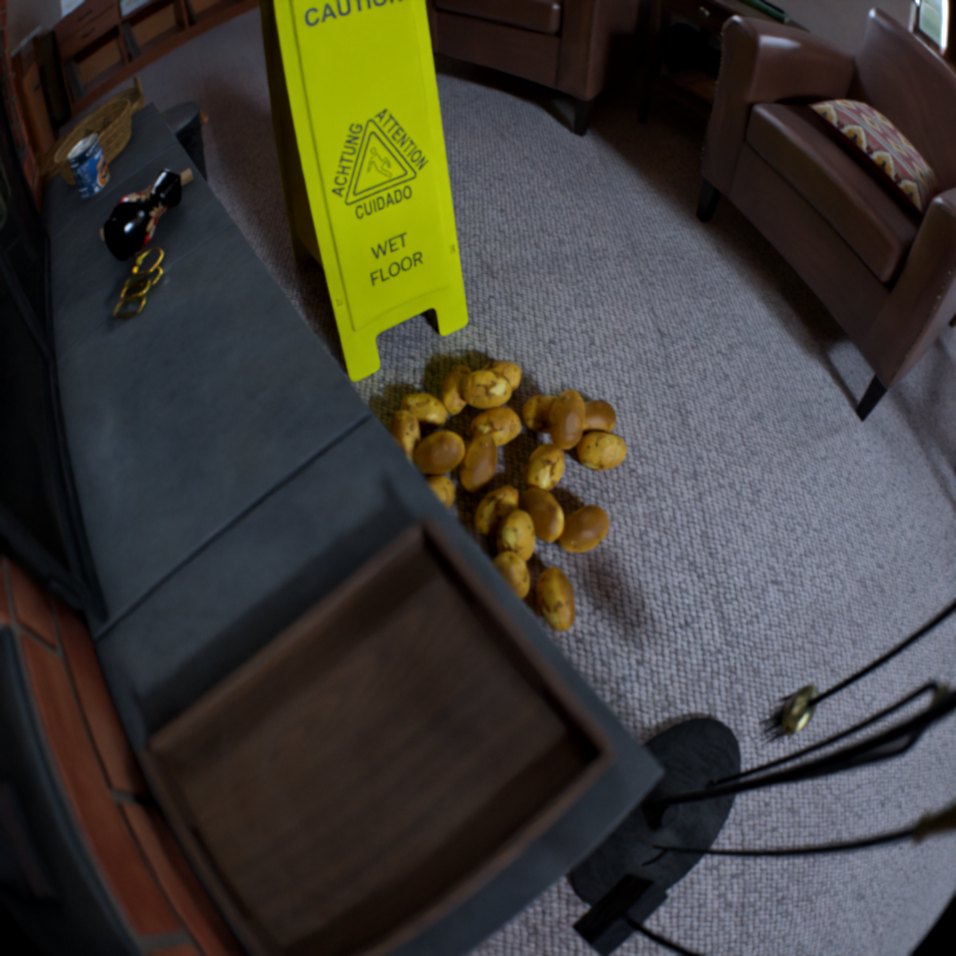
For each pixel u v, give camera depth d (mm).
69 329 672
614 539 948
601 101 1774
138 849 286
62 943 140
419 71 795
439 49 1683
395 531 517
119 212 666
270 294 676
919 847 540
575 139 1607
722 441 1047
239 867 346
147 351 636
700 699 801
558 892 655
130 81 2403
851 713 750
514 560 834
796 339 1196
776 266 1334
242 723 414
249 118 1774
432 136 891
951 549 891
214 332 647
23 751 225
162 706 420
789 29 953
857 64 1027
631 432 1056
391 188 905
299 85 714
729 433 1056
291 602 480
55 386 587
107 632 457
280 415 582
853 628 834
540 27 1372
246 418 580
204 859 318
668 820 663
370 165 858
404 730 420
